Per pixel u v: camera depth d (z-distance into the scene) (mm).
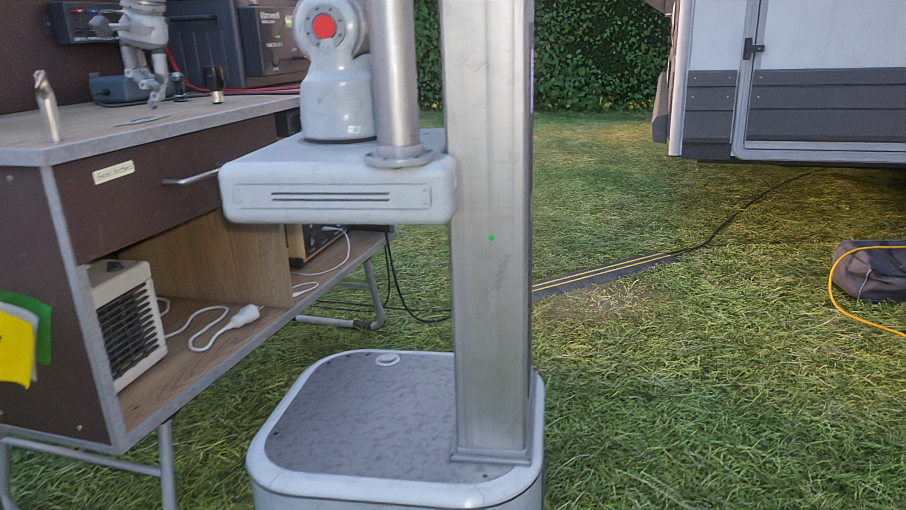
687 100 2217
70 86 1332
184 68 1528
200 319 1351
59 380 930
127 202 916
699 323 1909
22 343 781
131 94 1289
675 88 2231
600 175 3766
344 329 1963
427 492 904
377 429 1045
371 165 756
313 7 848
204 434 1467
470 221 841
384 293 2192
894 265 2030
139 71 988
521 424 935
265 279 1377
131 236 928
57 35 1288
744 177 3575
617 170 3854
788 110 2122
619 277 2269
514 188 816
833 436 1376
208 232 1382
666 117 2335
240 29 1465
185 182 972
